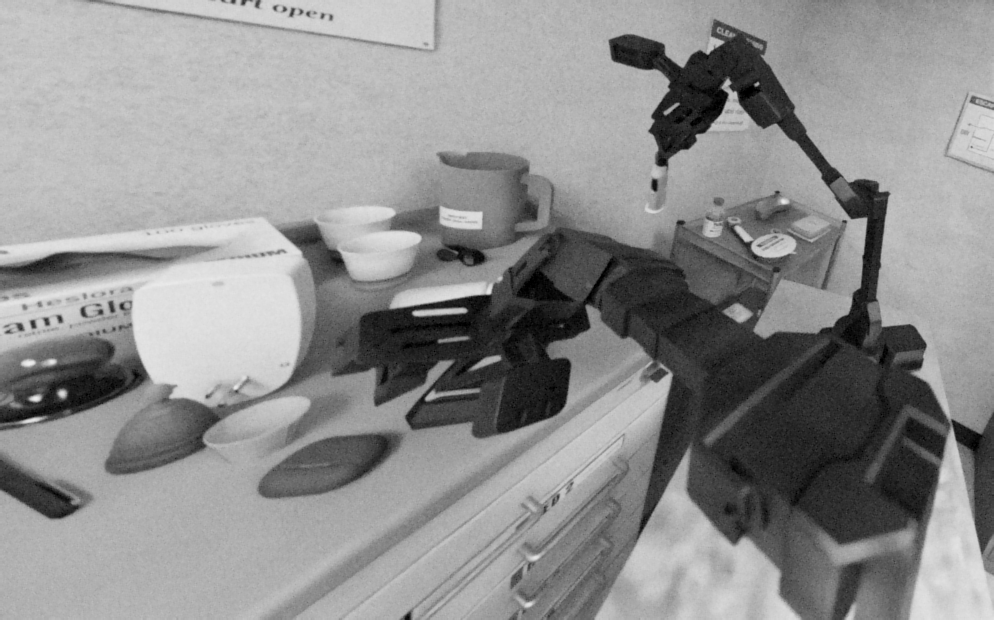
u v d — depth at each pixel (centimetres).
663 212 118.5
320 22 47.0
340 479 28.8
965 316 153.5
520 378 25.9
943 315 156.4
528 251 28.5
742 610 35.3
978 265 148.7
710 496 13.7
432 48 57.1
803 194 168.7
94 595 22.0
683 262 138.0
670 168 114.3
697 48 107.1
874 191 56.9
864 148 156.4
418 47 55.7
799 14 150.7
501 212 58.7
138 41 37.9
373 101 53.9
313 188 51.6
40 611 21.0
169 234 38.7
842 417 16.4
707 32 108.4
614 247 28.6
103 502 25.2
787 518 12.1
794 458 14.1
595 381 44.3
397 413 35.1
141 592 22.5
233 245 39.8
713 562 37.9
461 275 52.8
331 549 26.3
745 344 21.1
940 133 145.8
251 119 45.3
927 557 44.6
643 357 50.5
